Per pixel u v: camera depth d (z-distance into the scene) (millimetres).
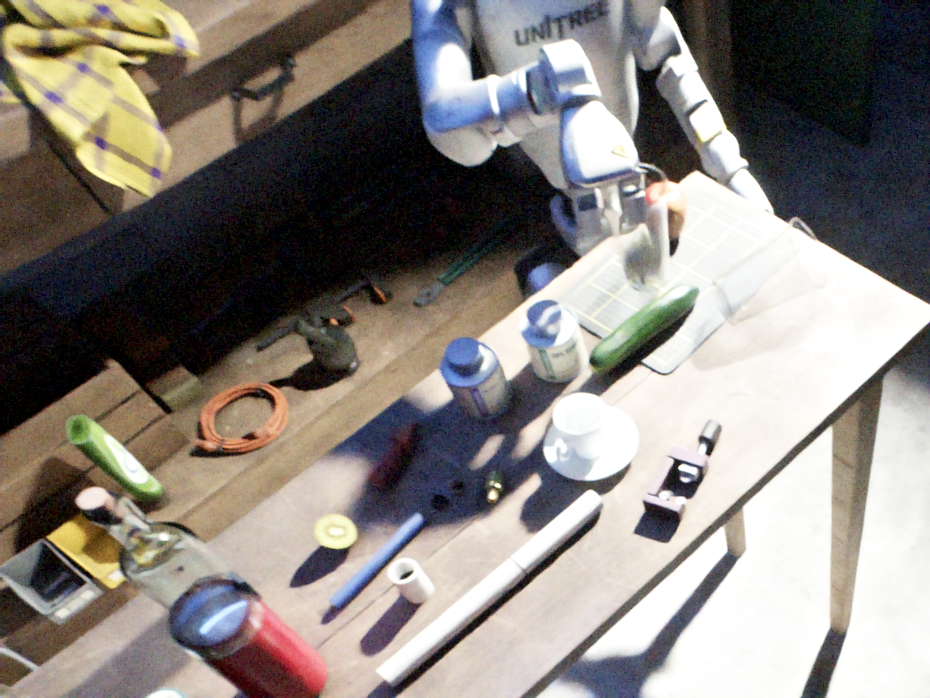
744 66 2786
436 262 2334
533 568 1094
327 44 1702
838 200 2590
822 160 2666
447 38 1144
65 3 1475
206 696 1057
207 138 1650
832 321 1238
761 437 1164
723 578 2089
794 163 2669
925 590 2037
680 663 2002
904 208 2557
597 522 1125
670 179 2521
